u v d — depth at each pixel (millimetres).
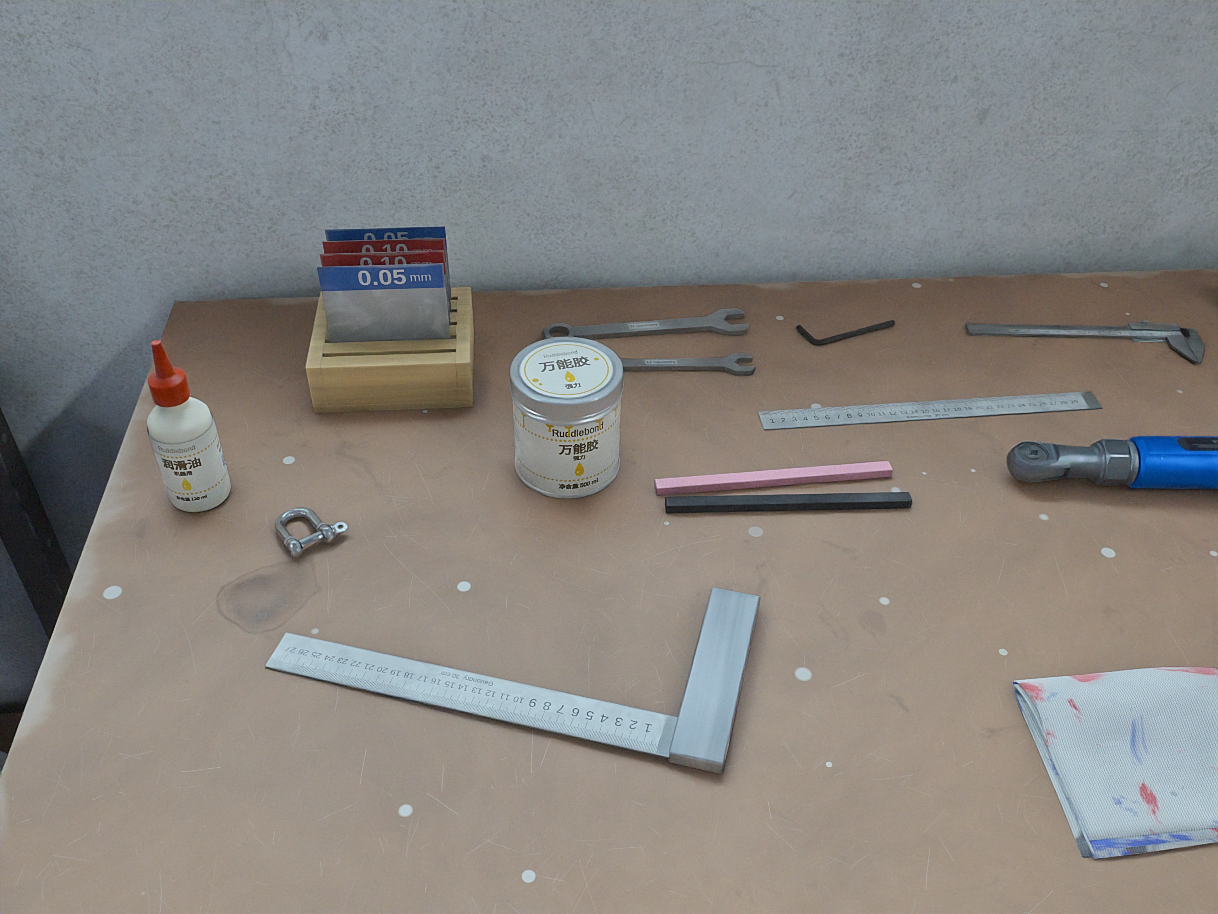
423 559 877
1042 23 1042
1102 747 747
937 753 751
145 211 1096
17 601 1432
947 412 1020
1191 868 692
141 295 1156
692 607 844
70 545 1376
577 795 724
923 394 1041
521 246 1153
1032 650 817
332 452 970
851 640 822
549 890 675
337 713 768
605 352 916
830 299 1157
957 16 1032
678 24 1017
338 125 1054
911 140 1109
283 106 1038
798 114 1082
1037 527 912
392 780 730
